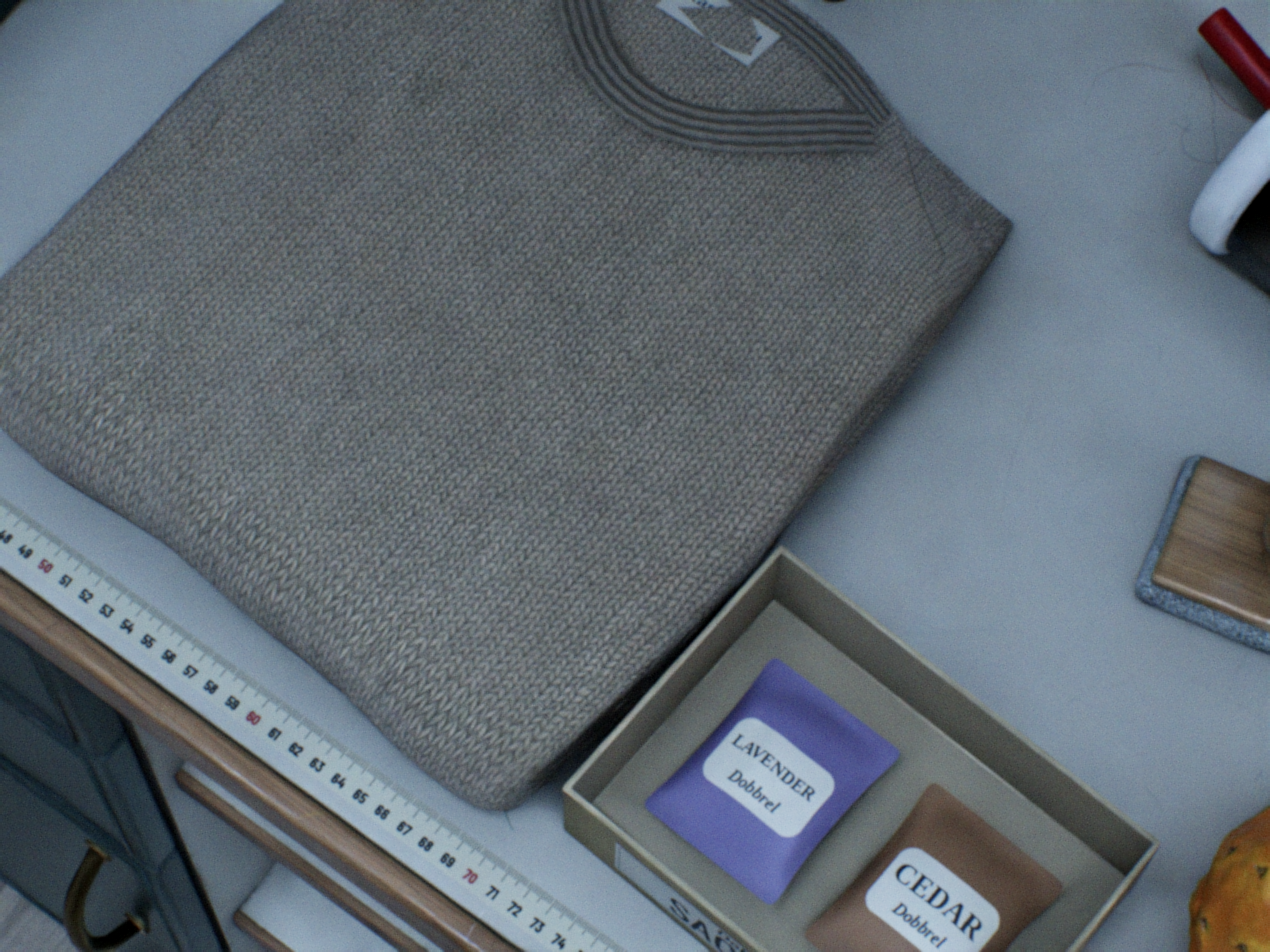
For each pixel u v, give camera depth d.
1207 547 1.102
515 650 1.041
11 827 1.620
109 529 1.117
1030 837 1.073
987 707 1.042
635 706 1.040
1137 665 1.102
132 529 1.117
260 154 1.115
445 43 1.134
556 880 1.066
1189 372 1.150
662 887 1.033
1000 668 1.101
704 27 1.138
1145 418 1.142
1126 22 1.211
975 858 1.051
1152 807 1.081
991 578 1.115
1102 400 1.144
